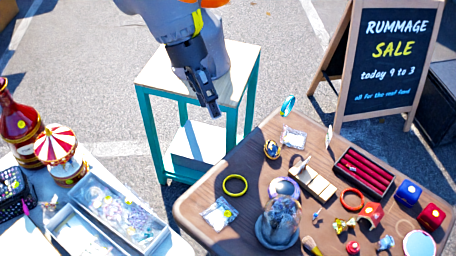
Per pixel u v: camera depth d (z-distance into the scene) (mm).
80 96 2353
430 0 1641
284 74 2541
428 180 1947
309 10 3158
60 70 2536
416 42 1791
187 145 1786
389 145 2125
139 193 1872
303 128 1237
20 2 3283
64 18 3029
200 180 1088
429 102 2068
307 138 1208
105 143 2091
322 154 1163
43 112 2248
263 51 2716
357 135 2175
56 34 2857
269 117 1268
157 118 2234
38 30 2908
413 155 2073
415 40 1782
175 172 1795
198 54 649
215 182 1085
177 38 620
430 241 934
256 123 2224
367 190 1050
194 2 615
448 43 2944
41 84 2432
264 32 2889
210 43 1245
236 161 1139
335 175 1108
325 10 3173
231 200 1044
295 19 3042
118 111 2267
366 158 1125
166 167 1814
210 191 1063
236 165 1129
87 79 2470
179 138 1815
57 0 3266
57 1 3251
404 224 987
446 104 1915
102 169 1103
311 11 3148
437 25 1743
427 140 2141
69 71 2528
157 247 934
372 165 1105
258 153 1162
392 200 1045
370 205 981
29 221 914
